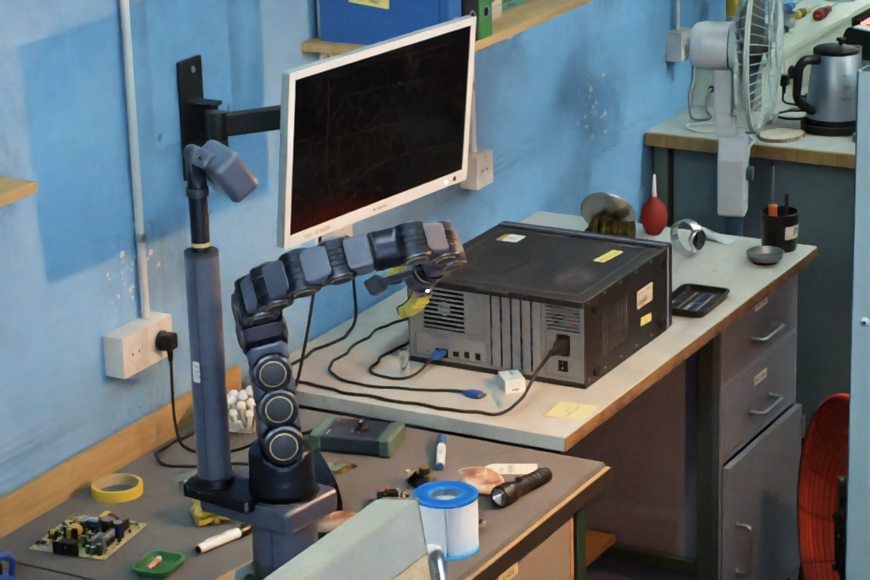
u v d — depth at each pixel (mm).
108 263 4315
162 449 4438
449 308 4720
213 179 3584
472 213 5493
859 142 2383
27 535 4101
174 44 4405
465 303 4697
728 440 5220
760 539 5420
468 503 3941
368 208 4247
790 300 5442
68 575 3947
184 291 4533
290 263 3446
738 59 5746
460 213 5443
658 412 5237
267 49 4674
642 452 5285
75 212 4212
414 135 4303
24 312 4124
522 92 5633
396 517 1488
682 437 5226
